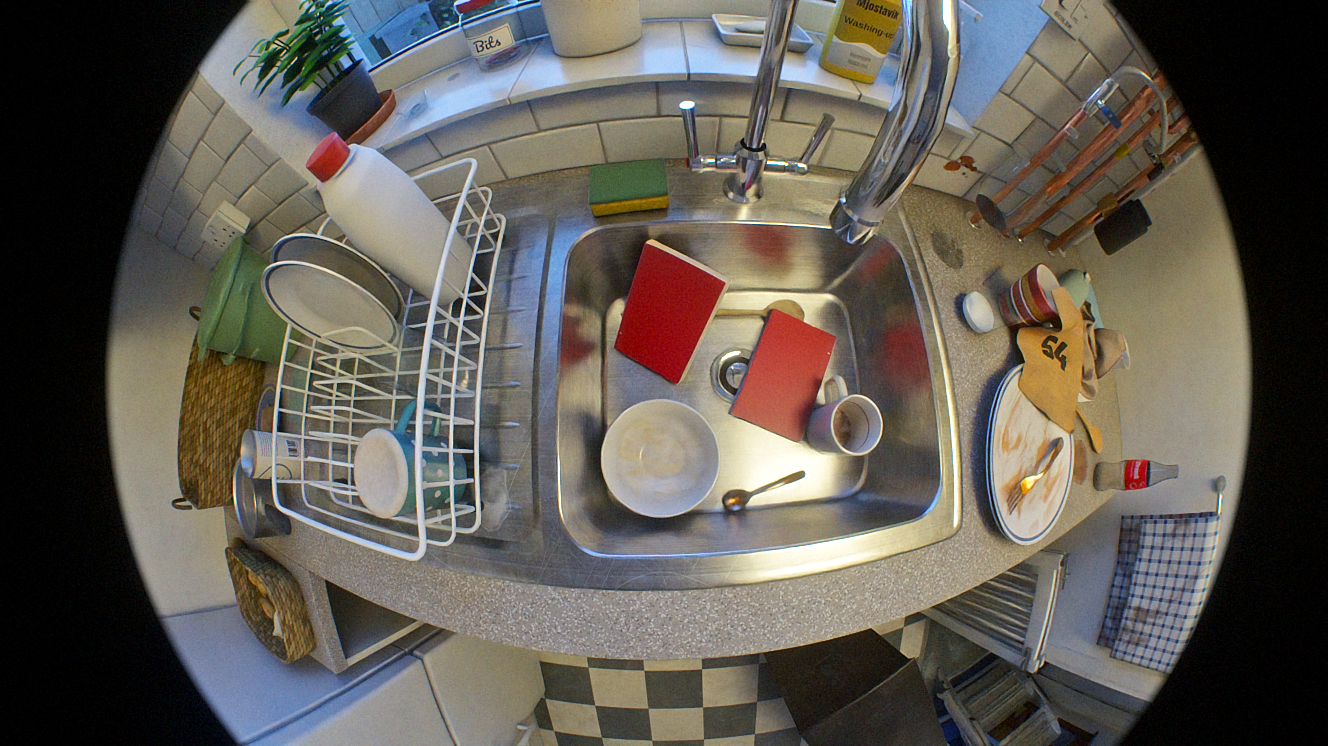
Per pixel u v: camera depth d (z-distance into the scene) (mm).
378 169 182
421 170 343
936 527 312
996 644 530
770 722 960
